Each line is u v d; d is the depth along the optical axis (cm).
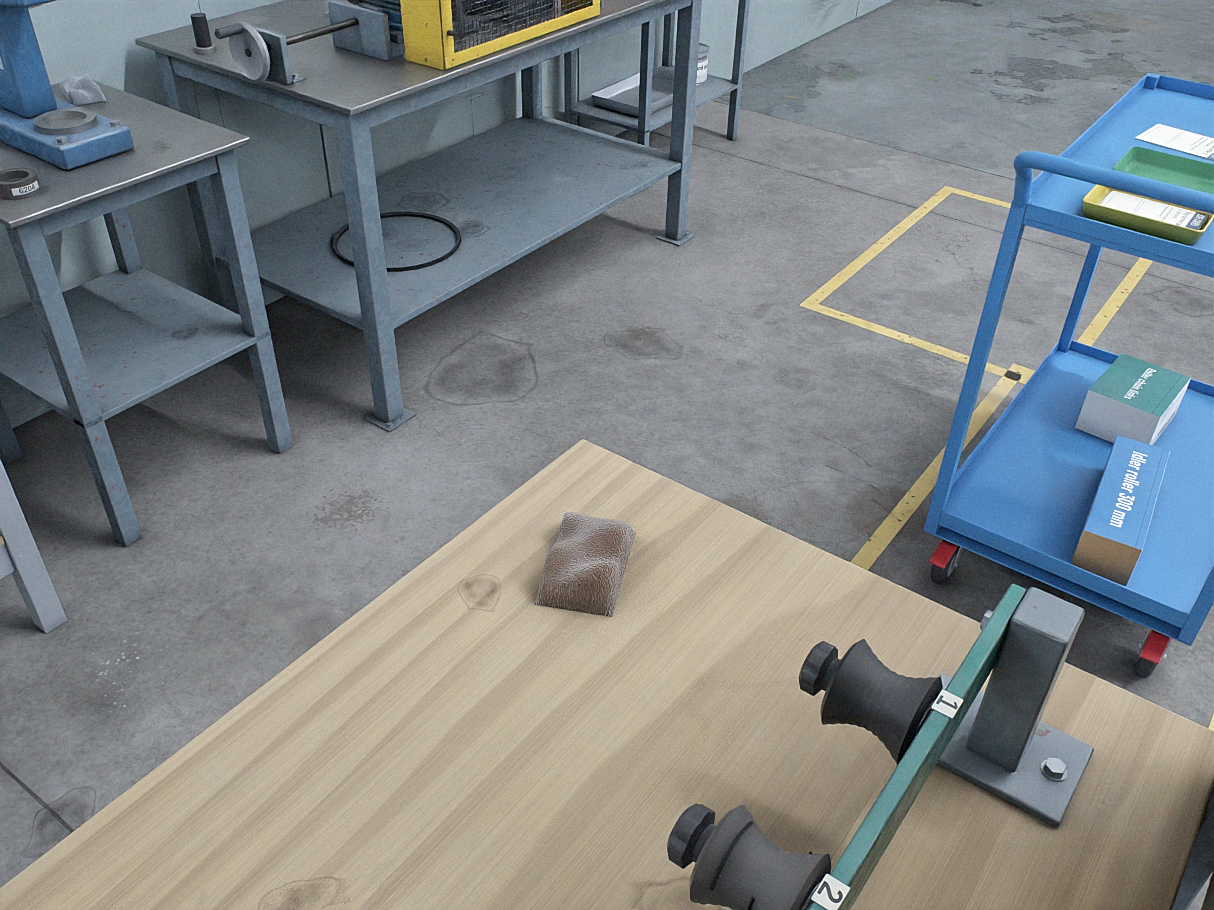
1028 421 233.2
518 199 297.2
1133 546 188.0
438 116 326.1
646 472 104.9
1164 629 189.4
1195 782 77.6
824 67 476.7
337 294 252.7
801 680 69.2
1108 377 229.5
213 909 68.3
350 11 226.5
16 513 185.9
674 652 86.4
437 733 79.5
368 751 78.1
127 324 229.3
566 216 289.2
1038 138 413.7
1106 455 224.0
